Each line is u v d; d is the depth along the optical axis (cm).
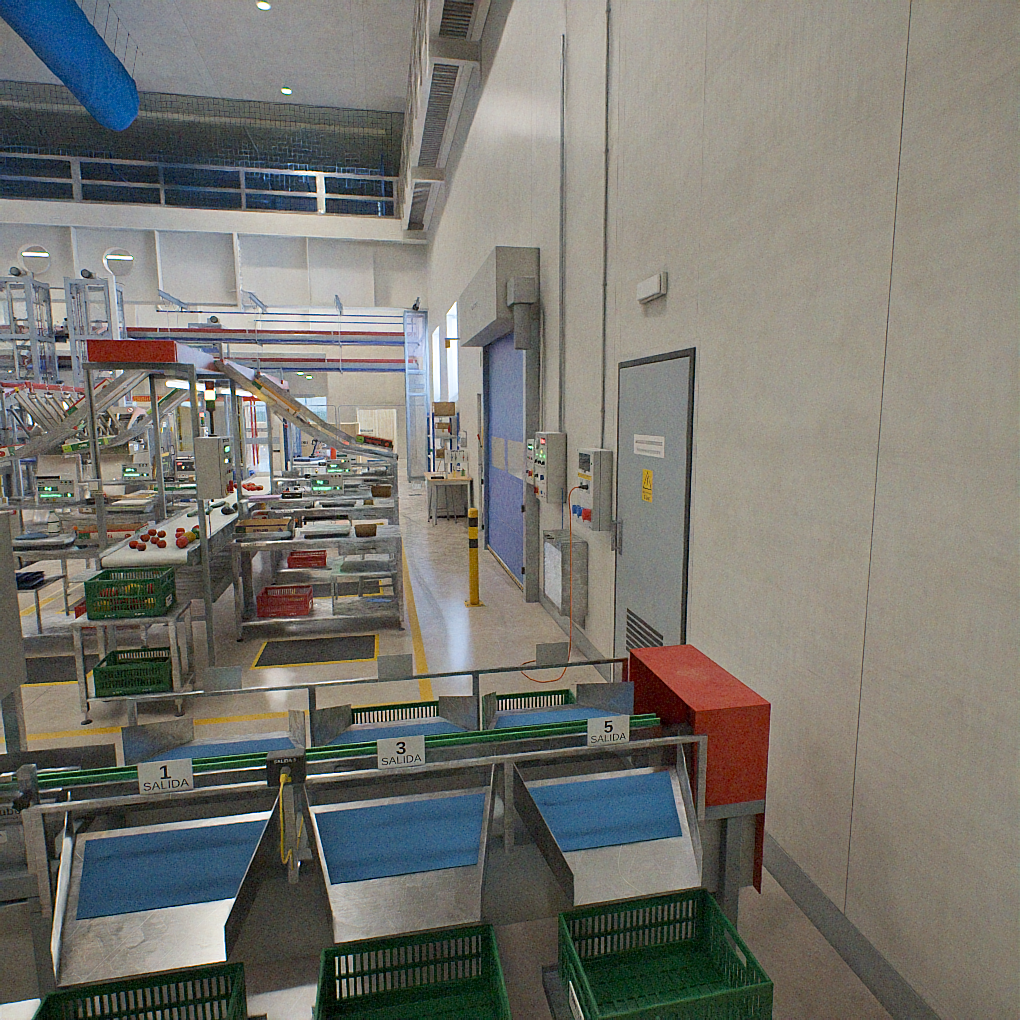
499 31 736.2
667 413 338.7
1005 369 157.6
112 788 184.1
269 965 219.6
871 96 196.6
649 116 351.8
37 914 162.8
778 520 249.5
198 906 155.5
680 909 171.2
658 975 166.0
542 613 601.4
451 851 171.9
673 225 328.1
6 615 195.5
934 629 180.4
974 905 170.8
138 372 518.0
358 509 711.9
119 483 699.0
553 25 525.0
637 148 368.9
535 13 578.9
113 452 974.7
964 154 166.5
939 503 177.4
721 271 284.4
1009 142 154.7
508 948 226.1
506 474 746.9
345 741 221.3
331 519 947.7
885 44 190.6
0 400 1020.6
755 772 198.6
